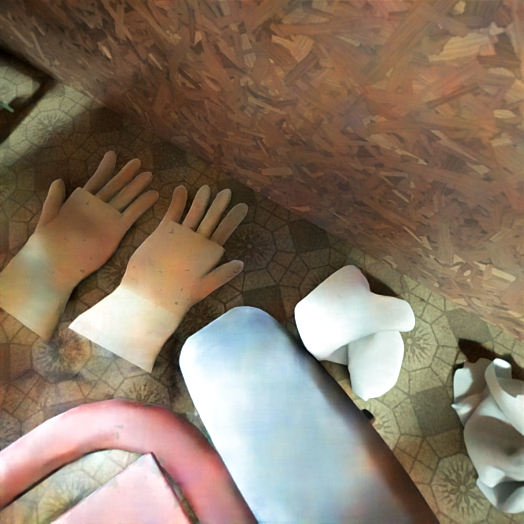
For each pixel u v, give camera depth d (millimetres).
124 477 209
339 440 171
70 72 505
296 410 180
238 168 472
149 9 321
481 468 377
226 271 433
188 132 466
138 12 331
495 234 318
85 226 443
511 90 213
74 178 492
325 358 416
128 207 461
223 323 254
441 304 455
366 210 395
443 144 271
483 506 380
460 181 291
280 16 257
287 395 186
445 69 225
